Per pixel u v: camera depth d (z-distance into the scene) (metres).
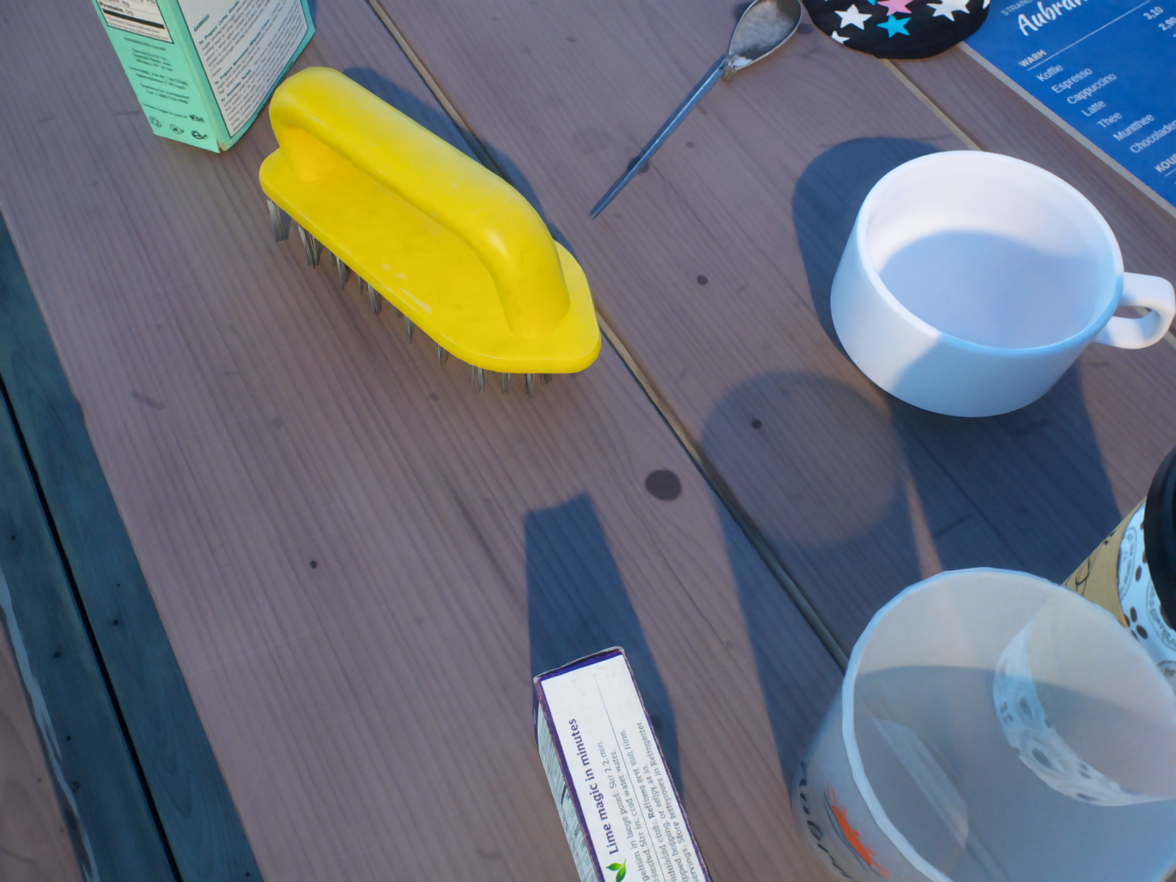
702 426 0.395
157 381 0.403
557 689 0.273
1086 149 0.466
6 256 1.383
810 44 0.499
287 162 0.405
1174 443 0.392
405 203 0.402
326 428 0.393
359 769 0.332
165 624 0.357
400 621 0.356
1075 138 0.469
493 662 0.349
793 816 0.325
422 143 0.354
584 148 0.465
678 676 0.347
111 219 0.444
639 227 0.443
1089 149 0.466
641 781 0.261
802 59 0.494
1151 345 0.414
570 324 0.374
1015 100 0.481
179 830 1.029
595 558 0.368
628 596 0.361
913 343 0.355
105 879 1.007
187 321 0.418
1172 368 0.409
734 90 0.484
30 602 1.146
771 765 0.333
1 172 0.456
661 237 0.440
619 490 0.381
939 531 0.374
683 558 0.368
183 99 0.435
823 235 0.441
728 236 0.441
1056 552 0.370
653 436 0.392
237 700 0.342
